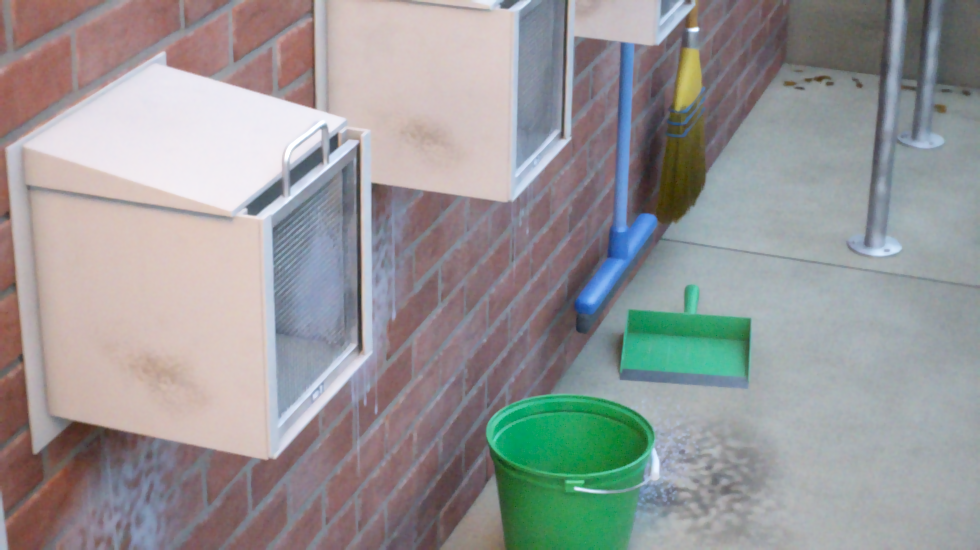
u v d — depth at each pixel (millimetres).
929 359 3923
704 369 3864
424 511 3142
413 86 2454
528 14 2633
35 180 1832
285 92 2394
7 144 1809
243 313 1817
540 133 2691
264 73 2325
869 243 4417
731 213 4604
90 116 1903
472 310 3229
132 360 1882
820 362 3905
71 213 1840
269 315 1817
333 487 2743
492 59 2404
